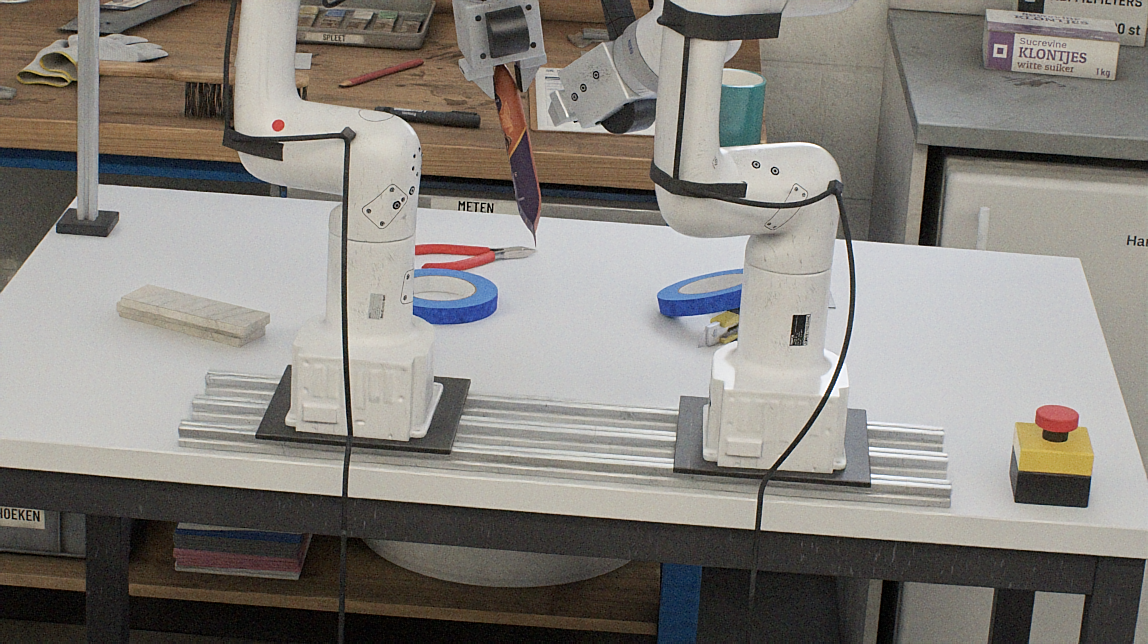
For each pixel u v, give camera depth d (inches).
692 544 100.91
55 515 146.59
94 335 111.50
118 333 111.86
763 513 99.87
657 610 145.67
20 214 164.69
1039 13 151.88
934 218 141.45
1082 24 146.97
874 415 107.93
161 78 135.35
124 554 134.73
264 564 146.41
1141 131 135.87
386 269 100.11
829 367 101.21
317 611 161.29
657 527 100.79
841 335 116.17
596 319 116.41
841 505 99.61
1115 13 151.64
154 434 102.32
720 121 133.28
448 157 134.10
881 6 157.85
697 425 103.26
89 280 117.55
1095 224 136.47
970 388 111.19
